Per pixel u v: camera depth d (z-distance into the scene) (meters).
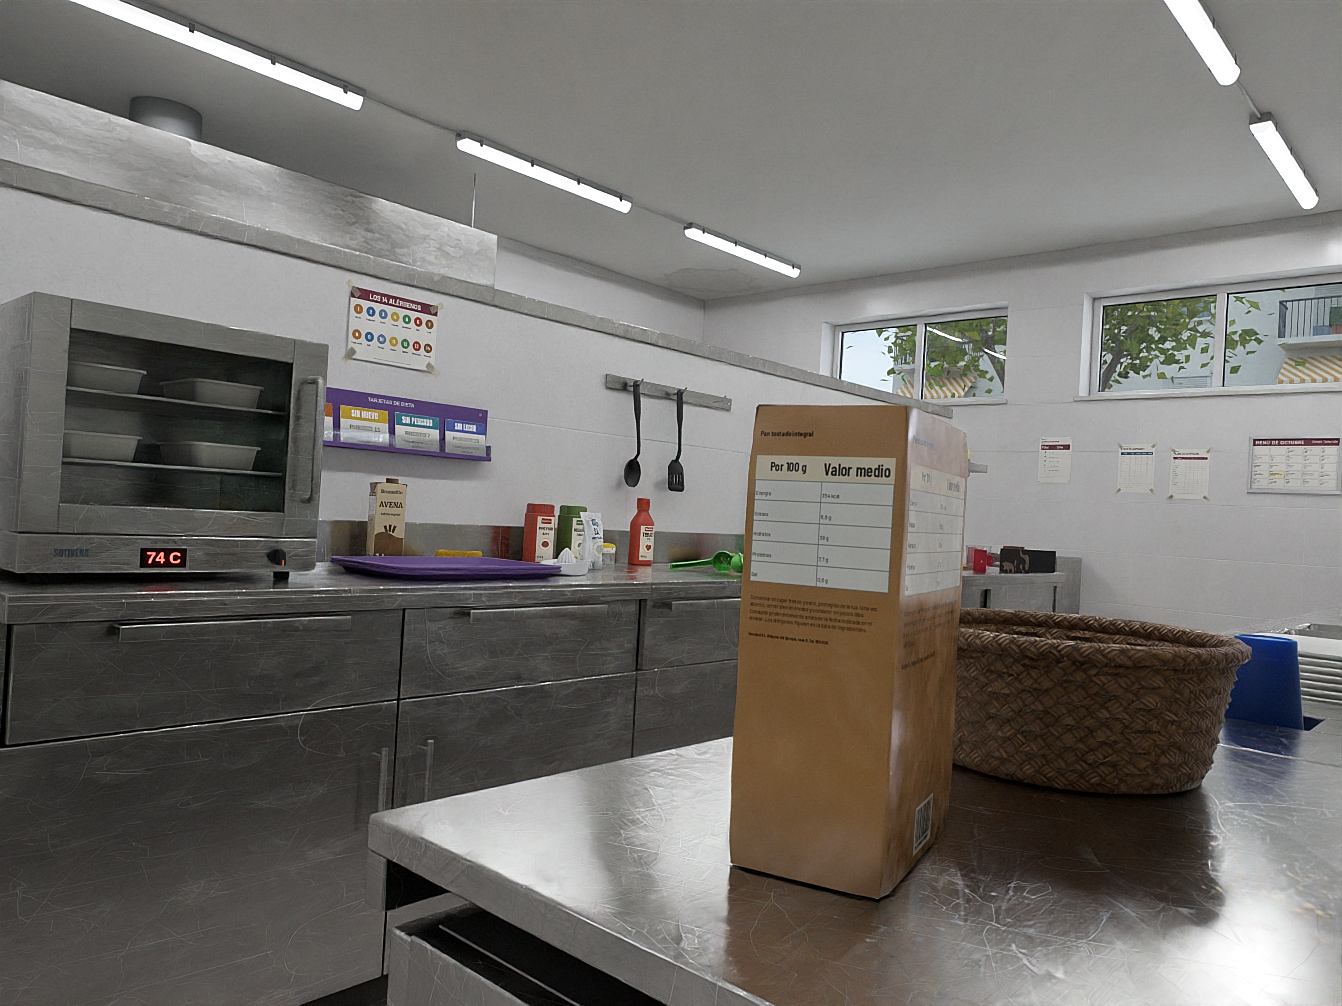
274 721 1.587
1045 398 6.296
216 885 1.526
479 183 5.618
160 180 4.145
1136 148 4.582
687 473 3.191
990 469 6.526
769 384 3.508
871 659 0.405
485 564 2.275
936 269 6.863
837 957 0.348
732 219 6.026
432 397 2.451
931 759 0.463
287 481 1.689
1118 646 0.568
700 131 4.674
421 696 1.807
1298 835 0.528
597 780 0.558
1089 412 6.103
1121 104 4.128
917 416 0.414
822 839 0.412
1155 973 0.350
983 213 5.643
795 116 4.439
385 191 5.862
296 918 1.627
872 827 0.402
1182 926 0.394
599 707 2.137
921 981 0.333
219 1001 1.536
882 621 0.403
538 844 0.447
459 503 2.524
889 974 0.337
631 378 2.980
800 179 5.253
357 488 2.305
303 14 3.752
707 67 4.003
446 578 1.922
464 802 0.503
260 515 1.655
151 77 4.412
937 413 4.466
